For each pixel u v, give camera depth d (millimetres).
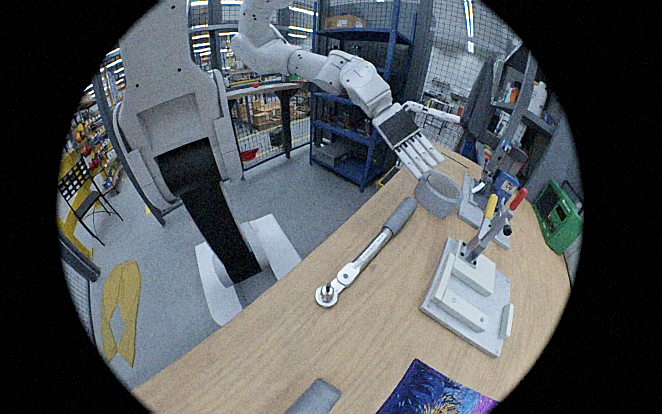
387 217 321
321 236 1401
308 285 224
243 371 138
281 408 112
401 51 1156
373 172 1912
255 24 276
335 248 268
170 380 104
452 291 201
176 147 251
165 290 935
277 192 1767
